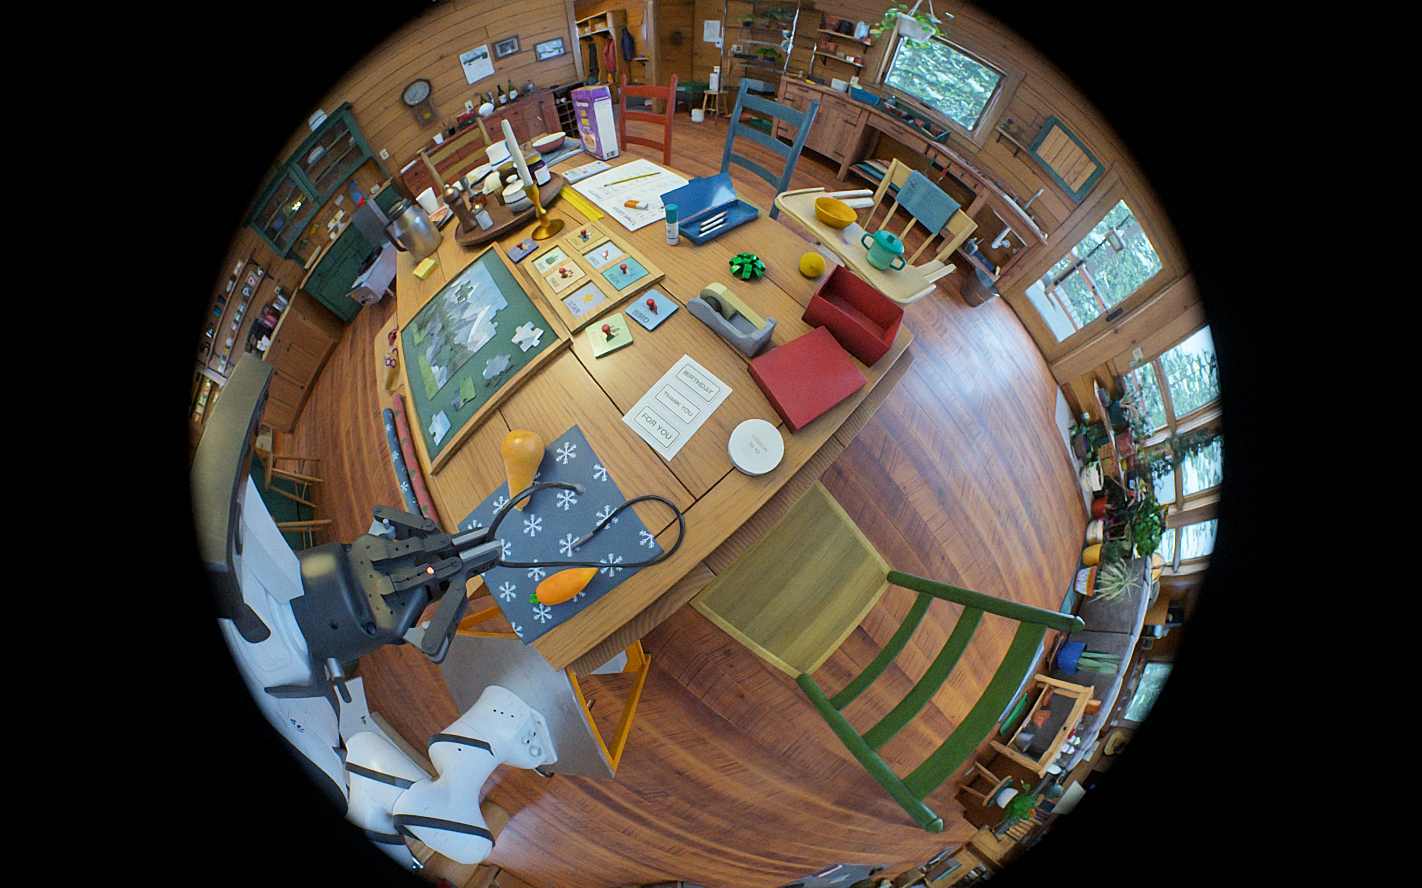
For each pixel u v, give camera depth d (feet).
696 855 1.853
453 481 1.327
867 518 3.837
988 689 0.710
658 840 2.030
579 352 1.540
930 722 2.842
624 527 1.328
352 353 4.275
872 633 3.410
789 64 3.926
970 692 2.942
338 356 4.260
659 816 2.319
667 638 3.363
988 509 3.916
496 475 1.353
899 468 4.036
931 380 4.476
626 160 2.173
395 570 0.353
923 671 3.187
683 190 1.611
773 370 1.449
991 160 2.650
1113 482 3.240
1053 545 3.714
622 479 1.383
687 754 2.839
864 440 4.119
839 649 3.354
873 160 5.170
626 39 4.280
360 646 0.186
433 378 1.438
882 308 1.536
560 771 1.040
